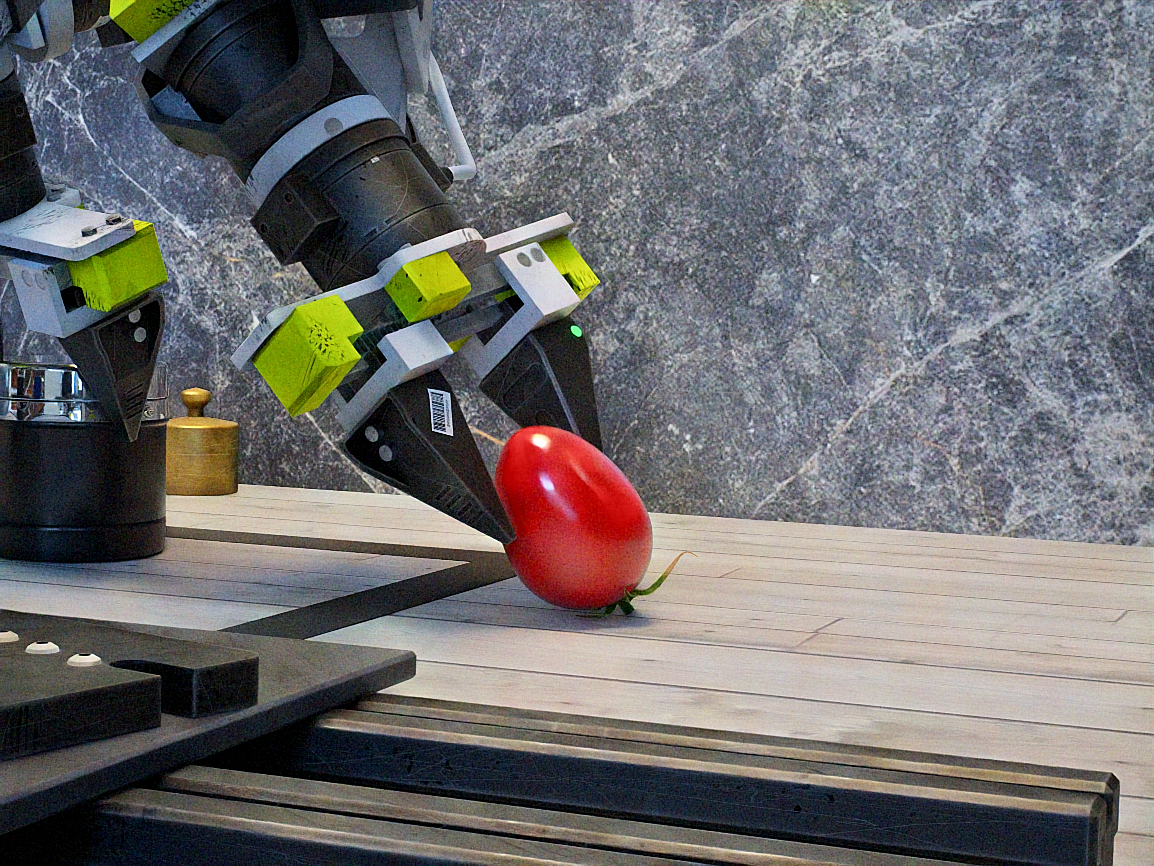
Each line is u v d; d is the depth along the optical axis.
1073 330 0.958
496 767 0.391
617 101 1.034
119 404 0.794
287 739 0.407
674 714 0.563
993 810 0.357
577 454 0.696
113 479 0.818
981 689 0.608
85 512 0.814
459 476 0.681
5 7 0.431
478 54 1.060
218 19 0.710
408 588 0.771
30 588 0.751
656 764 0.379
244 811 0.335
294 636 0.665
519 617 0.714
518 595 0.763
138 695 0.363
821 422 1.005
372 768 0.401
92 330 0.763
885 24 0.982
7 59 0.769
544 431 0.700
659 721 0.553
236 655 0.388
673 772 0.378
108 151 1.145
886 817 0.364
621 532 0.695
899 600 0.774
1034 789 0.363
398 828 0.327
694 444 1.030
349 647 0.449
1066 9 0.951
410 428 0.673
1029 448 0.969
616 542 0.694
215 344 1.128
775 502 1.016
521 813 0.338
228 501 1.043
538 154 1.051
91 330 0.763
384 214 0.699
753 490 1.020
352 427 0.691
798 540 0.944
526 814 0.337
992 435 0.975
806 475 1.010
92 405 0.811
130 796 0.343
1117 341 0.951
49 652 0.385
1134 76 0.942
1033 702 0.591
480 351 0.746
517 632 0.685
